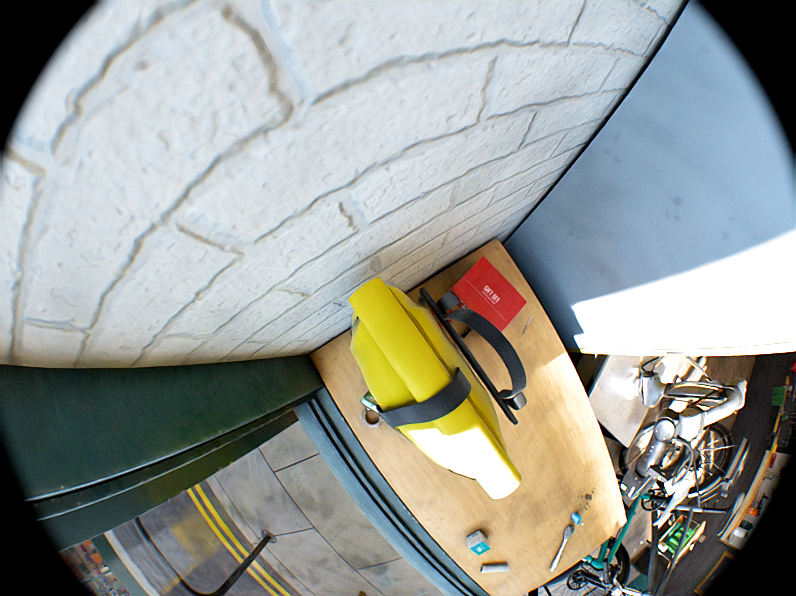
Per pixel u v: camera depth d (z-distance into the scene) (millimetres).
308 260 229
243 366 368
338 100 96
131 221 71
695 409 244
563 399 578
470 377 295
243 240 148
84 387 86
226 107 66
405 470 584
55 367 58
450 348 313
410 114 128
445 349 295
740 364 796
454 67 102
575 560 441
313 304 346
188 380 235
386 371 291
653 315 343
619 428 595
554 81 136
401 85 103
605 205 359
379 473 587
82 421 69
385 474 585
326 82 83
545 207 541
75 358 79
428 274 627
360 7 52
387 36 70
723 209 113
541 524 507
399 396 290
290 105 84
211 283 161
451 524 541
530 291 635
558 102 171
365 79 91
